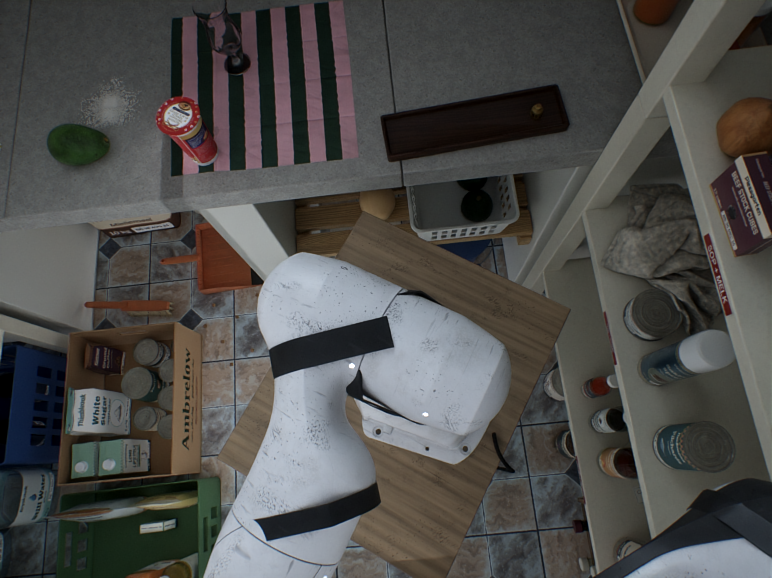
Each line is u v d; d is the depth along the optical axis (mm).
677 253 932
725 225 604
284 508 437
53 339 1614
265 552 432
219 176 920
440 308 489
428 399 454
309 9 1007
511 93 908
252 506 448
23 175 946
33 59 1018
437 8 990
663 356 822
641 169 1028
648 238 916
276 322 483
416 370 452
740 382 902
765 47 669
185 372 1619
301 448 447
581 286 1335
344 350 458
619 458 1085
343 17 997
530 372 824
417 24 983
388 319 464
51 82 1000
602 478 1207
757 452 870
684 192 997
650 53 928
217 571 444
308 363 460
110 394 1609
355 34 985
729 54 670
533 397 1656
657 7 904
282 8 1012
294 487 440
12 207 929
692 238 903
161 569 1459
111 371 1684
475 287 868
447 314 482
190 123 822
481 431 796
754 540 344
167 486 1647
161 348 1710
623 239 952
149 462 1666
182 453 1541
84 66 1005
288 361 469
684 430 793
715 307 903
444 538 766
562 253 1233
